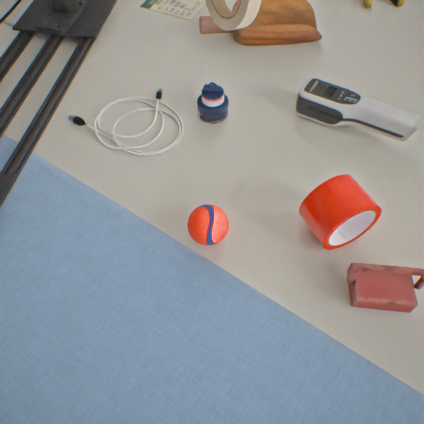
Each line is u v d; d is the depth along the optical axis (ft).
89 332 1.874
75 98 2.809
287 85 2.877
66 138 2.590
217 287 1.993
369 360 1.798
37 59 2.943
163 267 2.059
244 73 2.958
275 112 2.720
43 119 2.589
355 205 1.874
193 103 2.778
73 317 1.915
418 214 2.238
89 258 2.093
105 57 3.073
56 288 2.000
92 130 2.631
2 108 2.643
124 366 1.787
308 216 2.010
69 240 2.156
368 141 2.557
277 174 2.411
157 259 2.085
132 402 1.705
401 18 3.331
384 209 2.259
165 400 1.708
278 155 2.498
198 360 1.797
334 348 1.825
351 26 3.279
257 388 1.732
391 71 2.949
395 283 1.897
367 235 2.163
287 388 1.732
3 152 2.520
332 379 1.752
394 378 1.755
